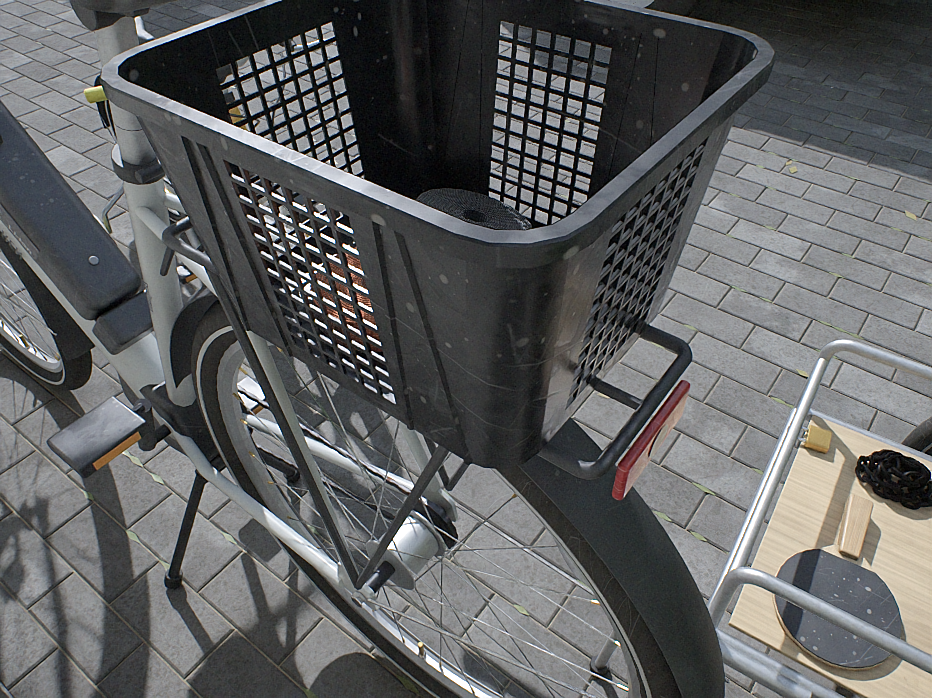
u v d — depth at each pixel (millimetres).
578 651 1123
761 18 3070
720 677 595
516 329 307
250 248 404
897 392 1510
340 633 1140
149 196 700
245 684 1084
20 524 1284
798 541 972
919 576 935
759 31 2959
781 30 2967
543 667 1101
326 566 816
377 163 576
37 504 1315
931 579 931
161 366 1038
